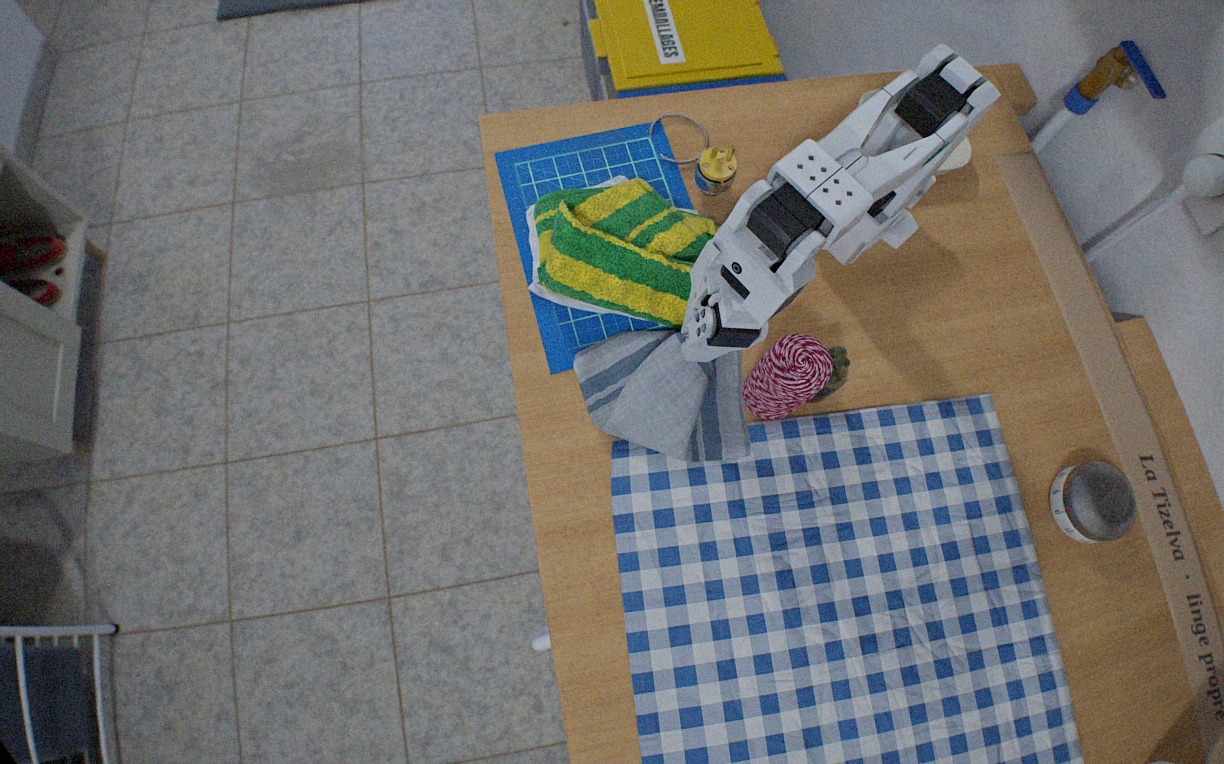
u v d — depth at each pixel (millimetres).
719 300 423
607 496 539
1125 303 667
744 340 429
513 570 1338
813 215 363
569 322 591
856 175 374
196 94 1731
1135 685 503
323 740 1186
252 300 1517
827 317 614
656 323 597
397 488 1383
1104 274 690
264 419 1415
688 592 511
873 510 545
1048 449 580
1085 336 626
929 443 569
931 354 607
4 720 844
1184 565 544
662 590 511
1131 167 631
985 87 397
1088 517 518
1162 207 574
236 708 1193
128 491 1330
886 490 551
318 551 1321
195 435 1389
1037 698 491
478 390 1476
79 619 1219
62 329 1269
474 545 1351
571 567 516
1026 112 761
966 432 575
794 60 1396
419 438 1426
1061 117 681
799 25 1342
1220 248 545
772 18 1470
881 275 635
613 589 512
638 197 594
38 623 1204
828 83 723
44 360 1207
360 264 1572
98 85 1726
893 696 490
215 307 1504
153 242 1555
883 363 601
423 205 1644
